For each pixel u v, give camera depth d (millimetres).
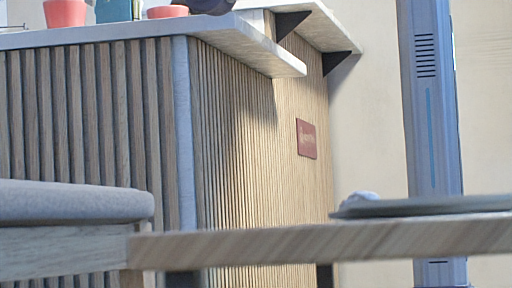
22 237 1212
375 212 850
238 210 2958
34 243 1234
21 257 1208
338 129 4528
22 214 1178
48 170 2661
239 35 2671
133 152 2635
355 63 4529
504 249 740
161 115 2626
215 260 774
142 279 1458
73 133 2670
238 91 3032
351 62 4533
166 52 2617
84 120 2666
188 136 2609
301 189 3840
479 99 4417
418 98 2483
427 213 837
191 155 2605
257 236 770
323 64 4435
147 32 2619
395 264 4449
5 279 1176
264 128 3326
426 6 2491
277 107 3542
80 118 2652
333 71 4546
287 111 3683
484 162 4399
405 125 2506
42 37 2673
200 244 776
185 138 2611
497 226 742
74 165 2664
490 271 4371
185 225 2599
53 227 1274
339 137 4525
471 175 4407
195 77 2629
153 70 2621
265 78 3379
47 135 2667
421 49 2488
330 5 4564
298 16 3566
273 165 3423
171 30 2607
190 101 2625
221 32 2619
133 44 2635
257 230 771
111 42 2663
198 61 2667
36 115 2677
